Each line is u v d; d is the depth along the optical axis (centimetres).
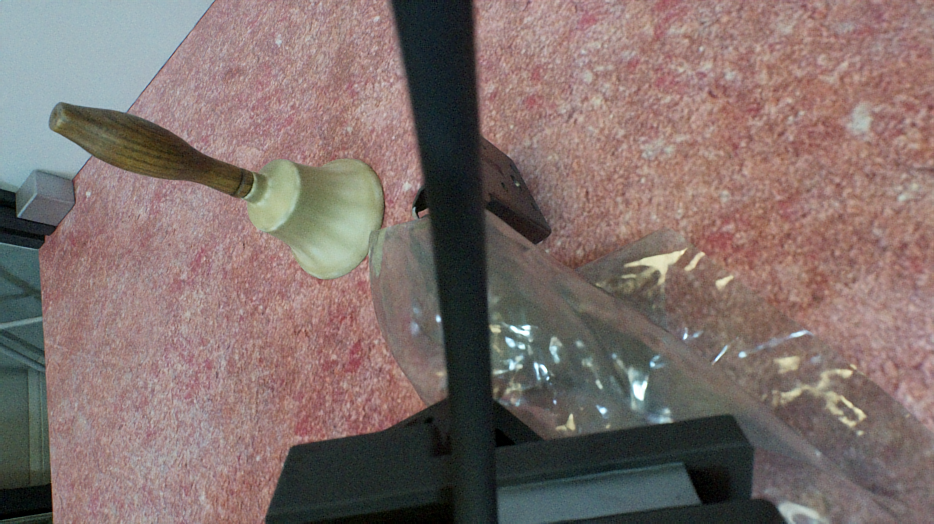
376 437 11.0
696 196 23.6
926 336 18.6
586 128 27.2
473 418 6.7
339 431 31.6
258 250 39.5
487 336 6.4
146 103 54.1
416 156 33.1
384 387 30.6
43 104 52.1
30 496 172.5
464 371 6.4
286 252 37.7
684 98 24.9
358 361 32.0
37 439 202.3
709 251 22.9
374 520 10.5
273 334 36.6
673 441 9.5
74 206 57.9
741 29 24.2
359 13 39.1
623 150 25.9
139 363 44.6
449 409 6.9
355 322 32.8
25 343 174.2
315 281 35.5
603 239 25.5
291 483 10.4
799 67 22.6
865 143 20.8
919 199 19.5
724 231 22.7
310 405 33.3
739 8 24.4
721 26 24.7
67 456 47.4
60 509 46.1
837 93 21.6
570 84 28.3
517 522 9.0
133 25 49.8
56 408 50.3
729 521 8.1
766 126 22.7
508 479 9.5
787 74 22.8
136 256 48.7
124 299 48.2
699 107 24.4
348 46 38.9
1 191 56.8
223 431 37.2
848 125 21.2
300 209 30.6
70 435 47.9
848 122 21.2
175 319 43.2
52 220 58.1
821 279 20.6
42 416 207.6
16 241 58.1
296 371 34.6
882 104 20.7
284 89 42.1
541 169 28.1
